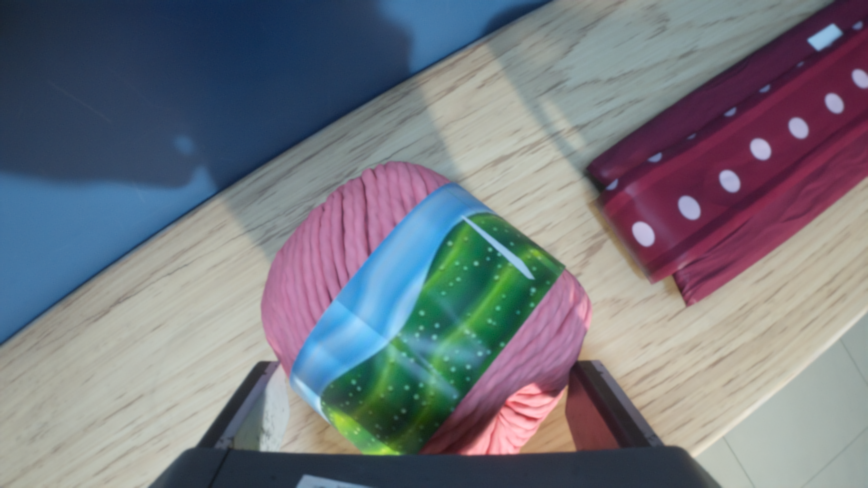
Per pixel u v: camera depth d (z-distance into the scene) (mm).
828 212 203
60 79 128
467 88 227
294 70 186
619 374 195
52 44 117
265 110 196
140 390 207
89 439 203
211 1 138
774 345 193
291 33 168
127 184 185
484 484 82
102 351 212
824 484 784
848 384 820
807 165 188
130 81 145
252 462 86
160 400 205
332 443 197
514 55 230
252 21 154
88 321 215
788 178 187
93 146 158
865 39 199
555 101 223
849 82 194
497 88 226
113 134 159
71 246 194
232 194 224
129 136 164
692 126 200
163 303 215
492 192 215
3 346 216
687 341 196
